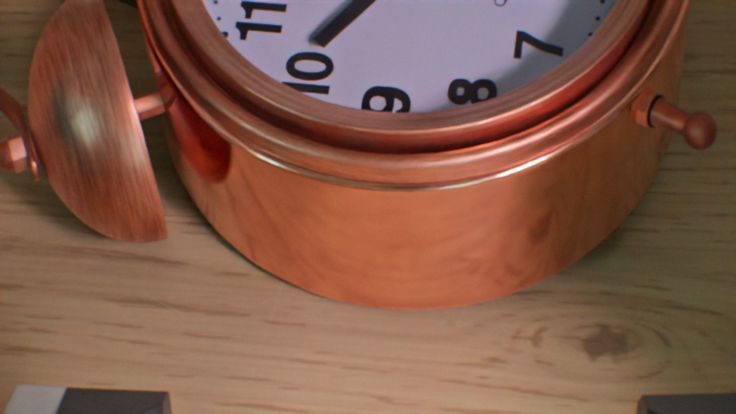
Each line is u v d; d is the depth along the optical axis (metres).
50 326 0.354
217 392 0.345
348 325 0.354
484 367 0.348
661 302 0.357
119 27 0.406
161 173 0.379
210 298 0.359
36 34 0.405
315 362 0.349
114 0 0.412
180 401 0.343
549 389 0.344
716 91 0.393
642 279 0.361
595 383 0.345
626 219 0.370
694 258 0.364
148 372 0.348
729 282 0.360
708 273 0.361
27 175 0.379
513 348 0.351
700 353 0.349
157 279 0.362
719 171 0.378
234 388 0.345
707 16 0.407
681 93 0.392
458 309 0.356
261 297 0.359
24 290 0.360
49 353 0.350
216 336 0.353
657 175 0.378
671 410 0.154
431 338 0.352
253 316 0.356
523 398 0.343
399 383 0.346
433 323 0.354
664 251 0.365
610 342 0.351
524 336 0.352
